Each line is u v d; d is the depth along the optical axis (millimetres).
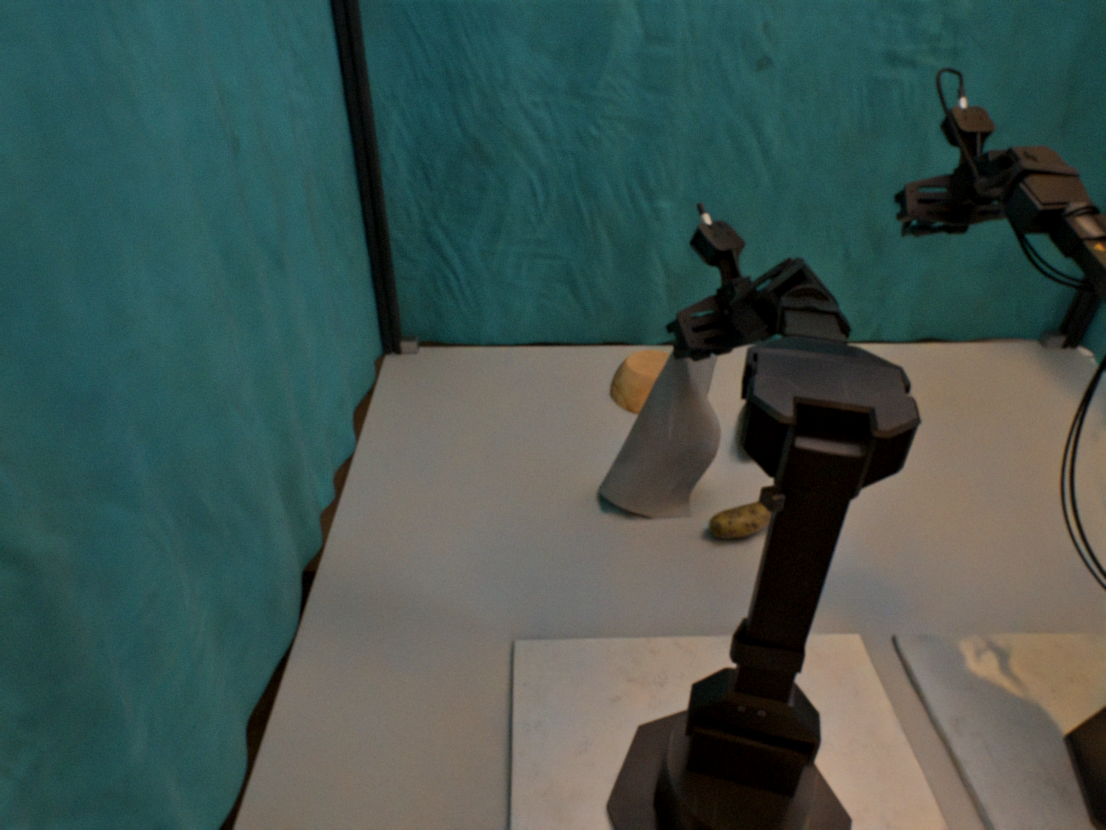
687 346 804
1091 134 1242
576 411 1234
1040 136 1231
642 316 1387
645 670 807
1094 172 1273
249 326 759
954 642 846
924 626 877
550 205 1275
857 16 1128
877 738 748
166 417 586
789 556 481
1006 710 778
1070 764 732
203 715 635
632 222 1294
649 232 1294
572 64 1149
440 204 1264
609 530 1001
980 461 1137
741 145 1219
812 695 786
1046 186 793
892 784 710
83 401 473
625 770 706
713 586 922
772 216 1299
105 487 497
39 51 445
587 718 760
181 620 596
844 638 847
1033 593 923
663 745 727
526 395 1272
